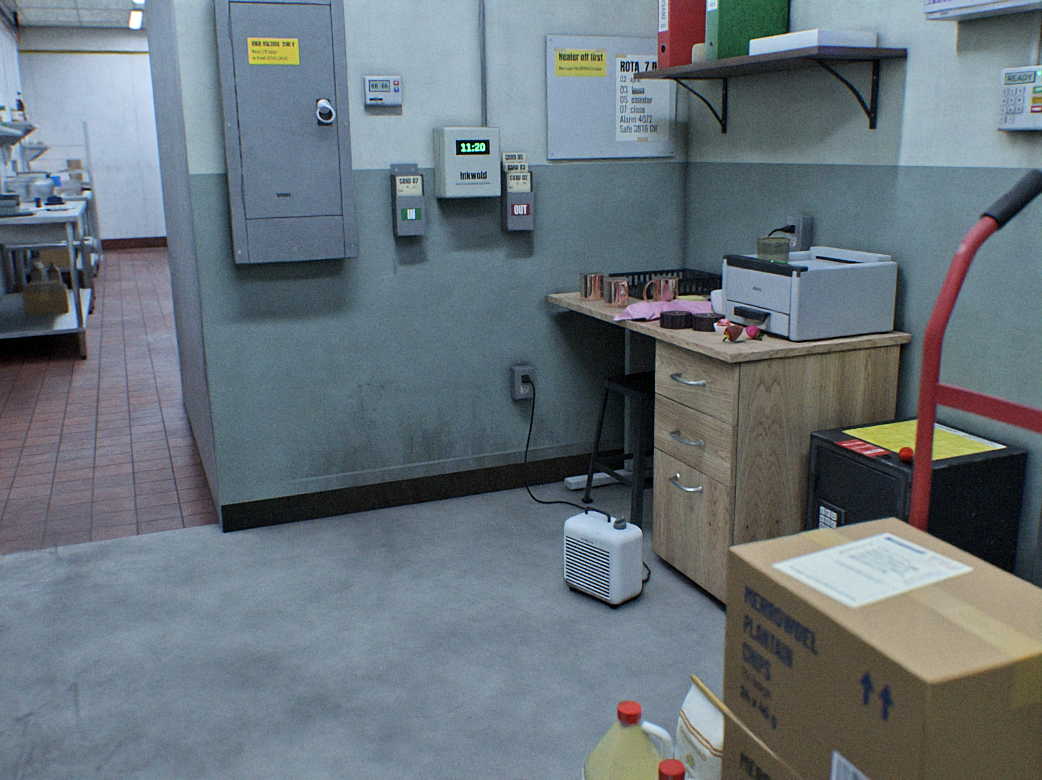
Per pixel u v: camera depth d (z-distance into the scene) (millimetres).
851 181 2907
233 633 2657
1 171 8712
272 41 2969
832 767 1157
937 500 2330
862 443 2489
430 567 3060
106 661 2516
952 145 2540
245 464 3339
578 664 2472
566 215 3591
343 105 3091
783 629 1226
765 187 3297
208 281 3164
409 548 3208
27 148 10648
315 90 3048
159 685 2400
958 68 2493
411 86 3276
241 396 3285
